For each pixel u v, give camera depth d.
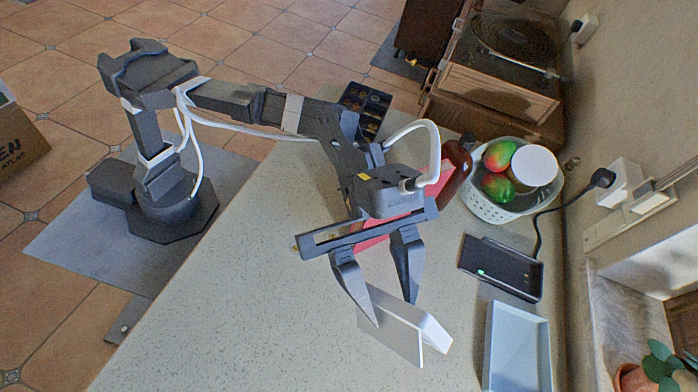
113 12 2.391
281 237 0.717
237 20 2.581
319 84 2.260
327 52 2.507
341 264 0.325
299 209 0.766
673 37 0.772
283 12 2.765
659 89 0.744
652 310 0.665
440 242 0.772
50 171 1.556
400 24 2.406
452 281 0.717
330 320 0.630
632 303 0.668
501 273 0.739
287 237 0.719
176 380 0.536
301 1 2.925
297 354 0.587
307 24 2.706
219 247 0.681
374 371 0.589
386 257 0.727
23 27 2.138
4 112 1.395
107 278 0.701
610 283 0.688
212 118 1.919
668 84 0.723
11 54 1.976
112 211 0.792
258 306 0.625
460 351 0.633
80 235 0.746
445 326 0.657
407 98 2.320
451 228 0.800
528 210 0.757
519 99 0.999
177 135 0.962
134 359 0.544
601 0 1.250
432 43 2.401
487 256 0.759
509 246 0.795
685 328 0.597
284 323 0.614
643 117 0.756
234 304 0.620
